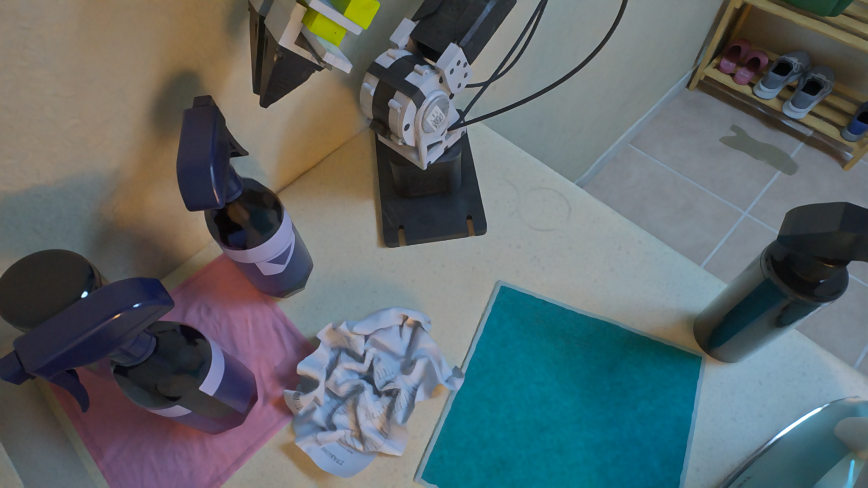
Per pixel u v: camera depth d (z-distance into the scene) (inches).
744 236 64.56
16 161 16.50
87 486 18.87
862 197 66.66
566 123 51.29
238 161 23.25
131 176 19.80
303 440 18.81
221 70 19.89
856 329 57.72
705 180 69.29
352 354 21.54
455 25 19.95
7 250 18.01
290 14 13.40
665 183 69.36
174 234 23.08
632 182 69.72
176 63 18.42
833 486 15.62
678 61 68.23
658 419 19.61
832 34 59.88
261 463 19.60
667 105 76.68
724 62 74.04
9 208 17.21
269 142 23.93
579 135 56.55
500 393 20.41
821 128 67.88
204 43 18.73
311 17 13.33
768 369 20.47
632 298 22.33
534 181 25.86
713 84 78.45
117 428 20.52
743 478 17.64
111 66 16.88
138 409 20.87
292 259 20.85
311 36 13.25
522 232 24.34
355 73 25.34
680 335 21.37
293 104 23.61
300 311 22.80
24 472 16.40
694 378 20.34
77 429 20.58
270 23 14.35
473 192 25.19
